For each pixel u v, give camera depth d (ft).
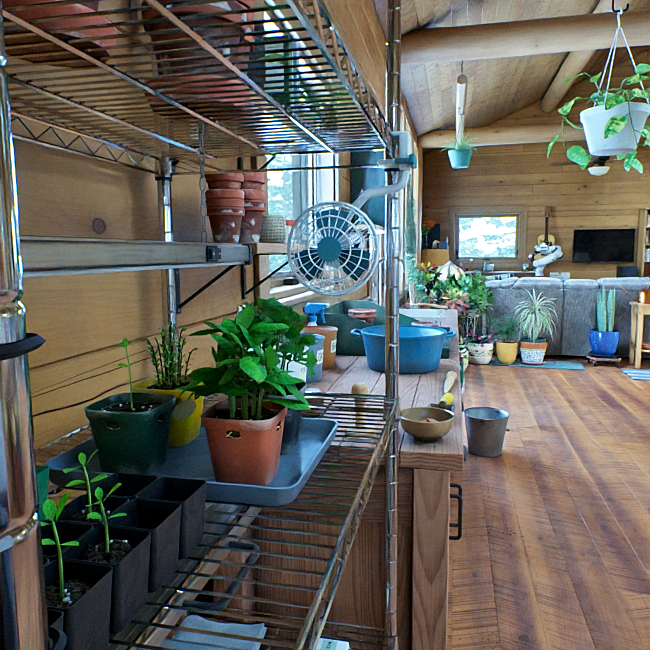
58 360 2.822
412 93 20.657
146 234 3.588
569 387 17.354
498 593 6.944
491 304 21.424
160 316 3.785
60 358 2.827
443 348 6.562
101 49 1.613
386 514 3.394
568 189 31.595
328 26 1.467
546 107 30.509
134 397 2.341
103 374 3.178
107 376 3.215
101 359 3.157
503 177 32.261
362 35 11.528
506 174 32.216
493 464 11.143
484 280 23.276
